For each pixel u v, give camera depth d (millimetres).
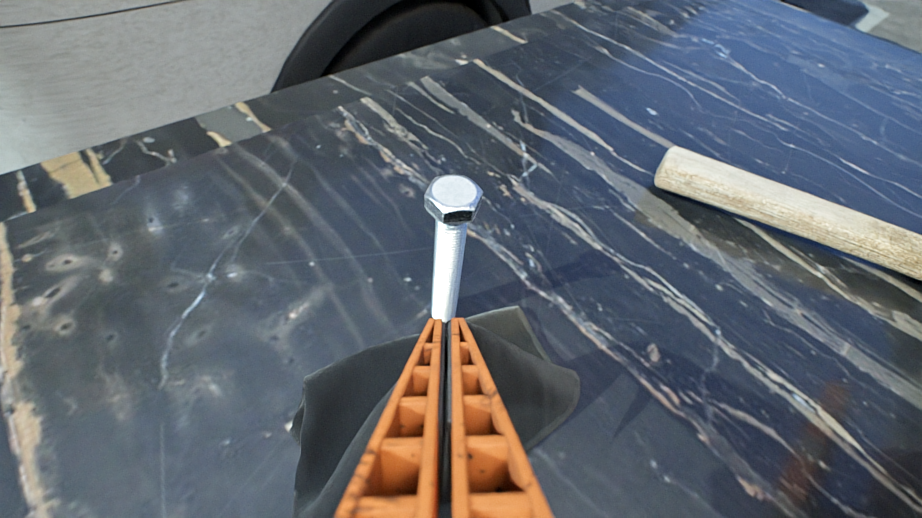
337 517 60
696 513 216
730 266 326
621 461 229
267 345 253
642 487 221
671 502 218
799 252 342
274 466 213
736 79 528
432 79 465
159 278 276
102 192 319
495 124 420
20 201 310
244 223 312
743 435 243
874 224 322
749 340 285
